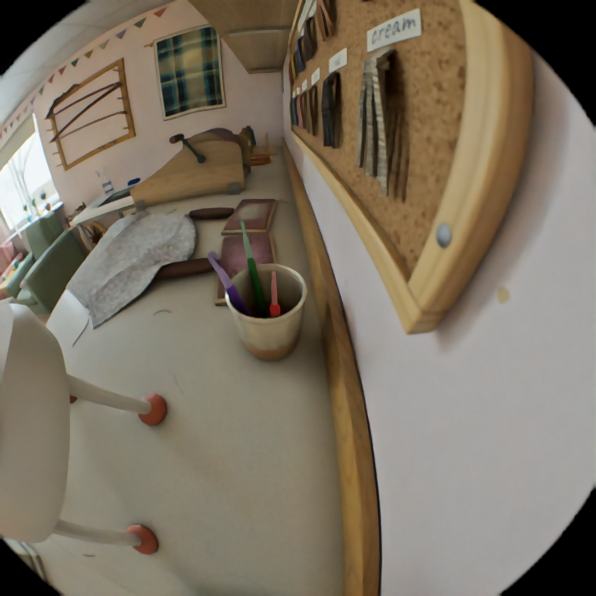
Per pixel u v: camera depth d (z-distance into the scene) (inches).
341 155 6.29
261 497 6.78
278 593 3.40
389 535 3.35
